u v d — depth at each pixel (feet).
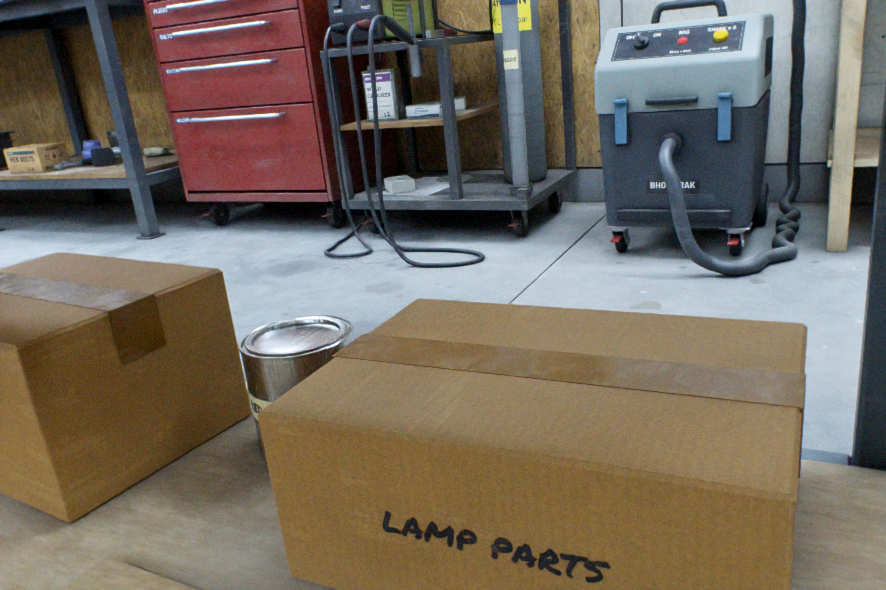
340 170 7.541
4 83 12.355
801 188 7.616
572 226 7.655
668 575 1.348
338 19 7.268
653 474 1.300
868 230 6.499
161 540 2.032
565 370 1.720
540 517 1.430
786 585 1.254
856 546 1.740
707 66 5.595
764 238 6.579
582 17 7.982
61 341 2.069
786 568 1.243
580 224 7.701
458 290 6.043
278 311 5.988
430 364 1.828
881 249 1.841
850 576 1.651
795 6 6.470
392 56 9.111
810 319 4.778
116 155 10.528
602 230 7.386
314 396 1.726
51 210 11.938
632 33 6.045
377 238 7.993
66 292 2.417
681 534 1.308
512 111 6.933
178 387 2.417
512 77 6.827
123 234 9.542
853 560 1.698
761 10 7.228
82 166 10.110
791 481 1.238
